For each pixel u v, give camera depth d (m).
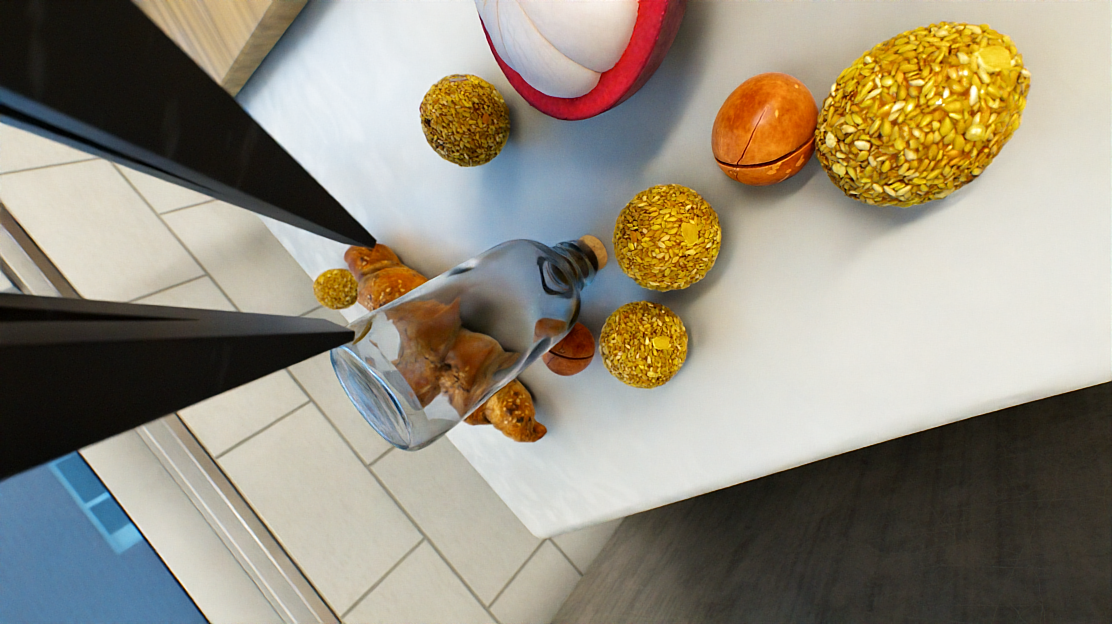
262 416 0.470
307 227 0.066
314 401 0.498
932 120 0.075
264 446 0.457
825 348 0.138
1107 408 0.196
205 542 0.491
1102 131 0.084
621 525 0.529
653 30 0.096
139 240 0.506
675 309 0.167
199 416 0.447
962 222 0.102
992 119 0.074
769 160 0.100
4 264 0.526
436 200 0.228
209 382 0.052
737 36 0.112
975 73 0.073
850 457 0.300
